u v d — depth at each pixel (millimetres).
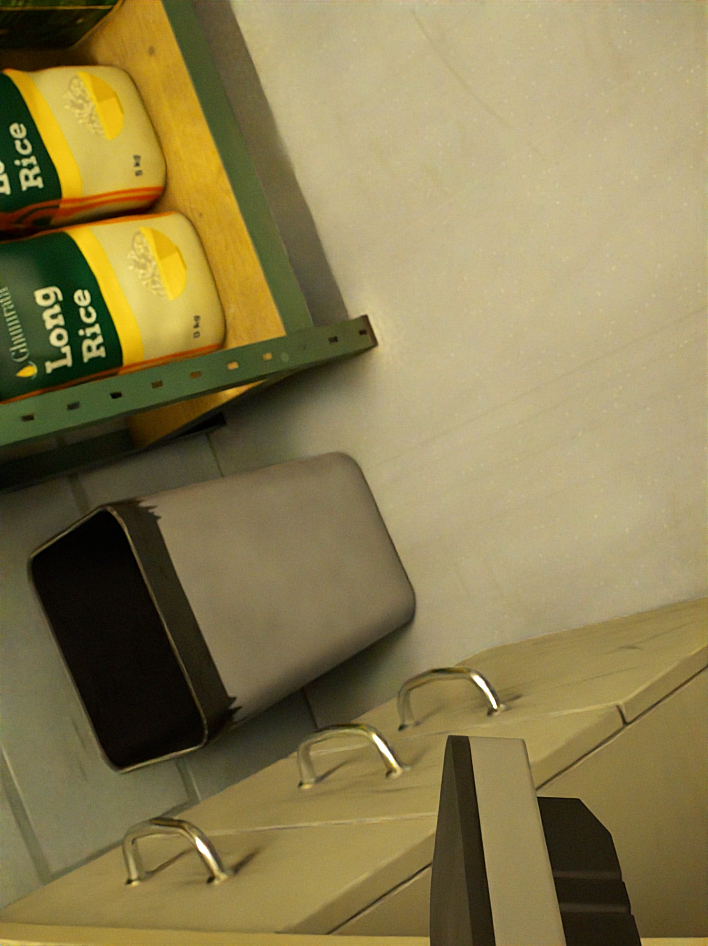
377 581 1488
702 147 1116
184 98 1397
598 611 1336
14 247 1295
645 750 889
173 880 864
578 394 1283
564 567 1354
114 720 1462
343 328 1433
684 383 1193
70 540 1427
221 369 1307
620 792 861
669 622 1113
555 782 823
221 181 1388
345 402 1527
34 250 1298
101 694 1462
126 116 1420
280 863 803
